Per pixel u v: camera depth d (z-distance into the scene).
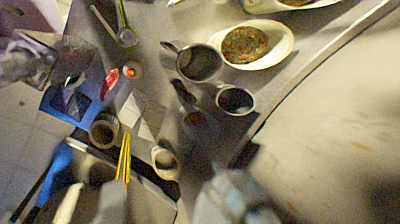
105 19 0.349
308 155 0.214
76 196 0.358
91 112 0.402
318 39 0.241
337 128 0.204
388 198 0.178
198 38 0.322
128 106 0.378
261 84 0.273
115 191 0.121
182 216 0.367
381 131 0.187
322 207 0.200
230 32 0.272
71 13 0.360
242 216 0.258
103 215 0.110
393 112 0.187
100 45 0.363
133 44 0.317
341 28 0.230
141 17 0.334
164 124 0.372
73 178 0.419
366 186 0.185
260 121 0.259
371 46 0.215
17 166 1.606
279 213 0.225
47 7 0.419
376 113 0.192
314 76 0.234
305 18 0.269
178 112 0.361
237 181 0.137
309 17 0.265
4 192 1.666
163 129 0.375
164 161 0.390
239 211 0.129
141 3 0.329
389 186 0.178
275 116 0.250
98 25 0.354
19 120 1.522
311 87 0.232
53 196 0.384
